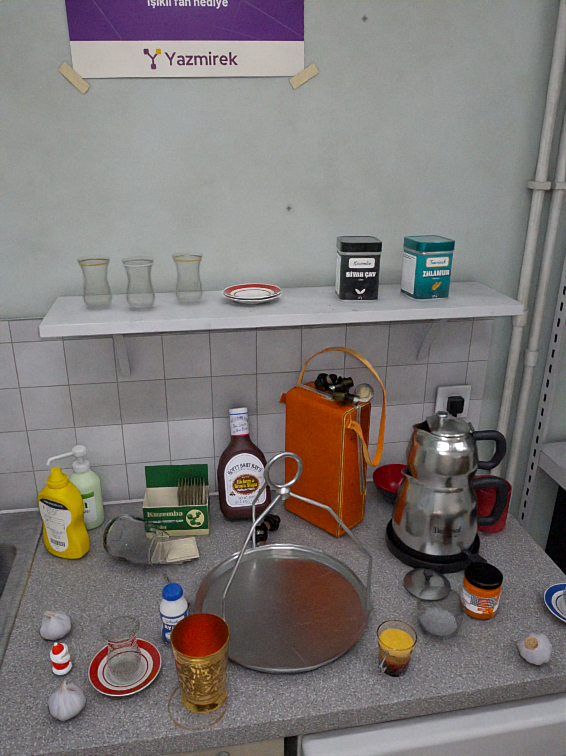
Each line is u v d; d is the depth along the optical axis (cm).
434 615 105.2
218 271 124.5
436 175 124.8
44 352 123.6
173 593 97.1
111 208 116.4
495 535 128.4
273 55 111.1
